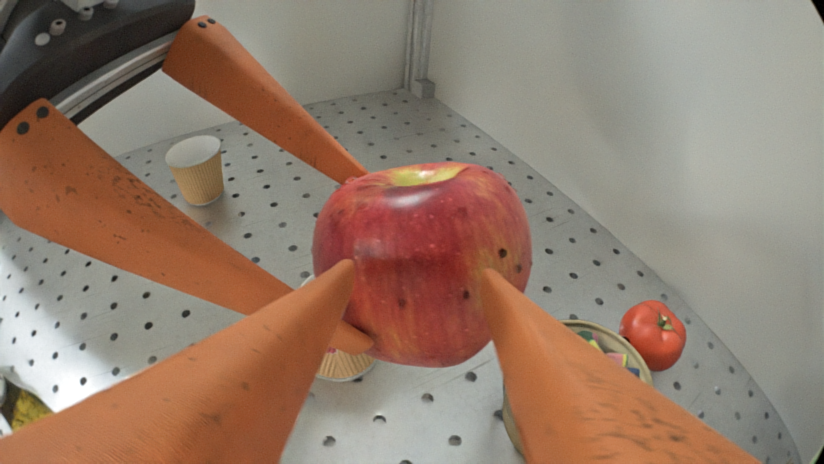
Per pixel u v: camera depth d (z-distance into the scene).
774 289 0.319
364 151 0.687
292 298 0.068
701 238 0.416
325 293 0.076
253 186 0.596
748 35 0.264
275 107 0.155
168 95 0.654
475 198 0.115
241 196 0.576
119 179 0.079
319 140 0.164
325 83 0.820
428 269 0.108
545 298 0.461
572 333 0.057
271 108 0.155
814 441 0.195
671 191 0.443
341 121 0.772
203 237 0.092
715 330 0.415
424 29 0.809
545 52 0.563
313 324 0.065
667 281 0.482
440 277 0.109
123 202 0.077
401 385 0.370
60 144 0.067
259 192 0.585
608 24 0.441
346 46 0.786
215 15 0.606
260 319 0.056
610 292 0.471
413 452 0.318
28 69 0.058
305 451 0.311
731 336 0.390
